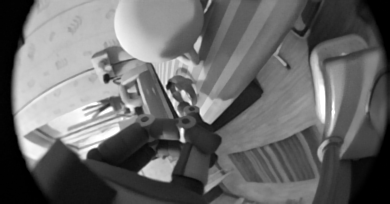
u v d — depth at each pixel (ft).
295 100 2.092
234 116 2.033
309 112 1.779
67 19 0.315
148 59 0.207
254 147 3.658
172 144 0.229
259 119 3.228
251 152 3.807
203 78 0.389
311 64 1.134
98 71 0.939
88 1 0.393
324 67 0.408
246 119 3.710
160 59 0.217
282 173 2.577
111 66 1.143
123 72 1.451
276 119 2.690
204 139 0.175
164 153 0.223
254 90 2.781
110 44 0.985
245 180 4.554
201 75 0.394
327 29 0.883
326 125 0.435
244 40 0.215
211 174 6.158
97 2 0.486
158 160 5.846
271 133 2.915
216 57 0.305
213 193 7.490
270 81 2.606
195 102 0.452
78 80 0.901
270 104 2.776
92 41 0.765
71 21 0.376
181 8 0.167
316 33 1.166
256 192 3.972
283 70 2.202
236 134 4.370
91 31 0.672
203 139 0.175
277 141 2.750
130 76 1.030
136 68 1.093
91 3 0.439
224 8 0.220
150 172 5.150
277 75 2.383
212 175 5.932
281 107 2.487
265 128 3.088
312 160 1.600
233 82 0.283
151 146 0.215
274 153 2.866
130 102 0.936
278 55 2.192
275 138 2.805
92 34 0.707
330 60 0.346
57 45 0.365
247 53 0.222
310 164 1.637
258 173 3.663
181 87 0.421
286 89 2.259
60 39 0.367
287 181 2.330
